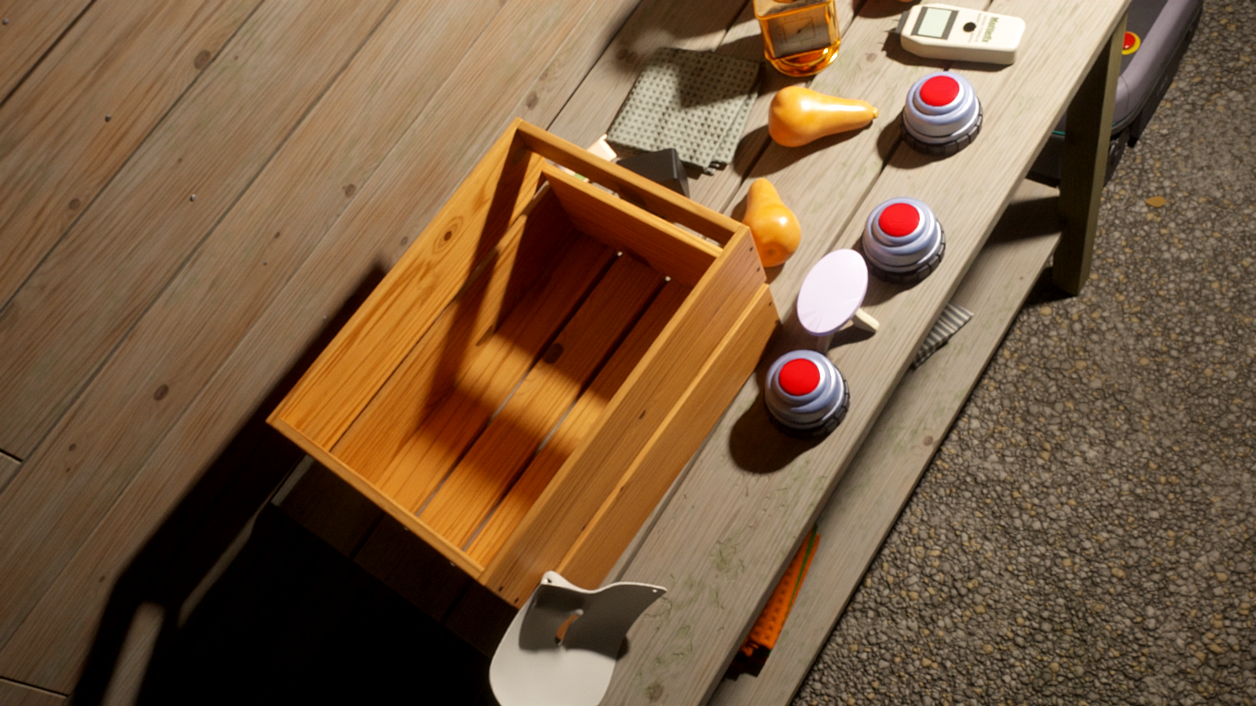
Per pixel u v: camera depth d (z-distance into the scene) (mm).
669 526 1128
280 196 1124
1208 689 1650
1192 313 1902
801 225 1242
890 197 1226
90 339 1016
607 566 1113
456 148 1306
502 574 952
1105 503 1806
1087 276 1966
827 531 1679
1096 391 1889
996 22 1255
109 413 1065
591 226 1268
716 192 1293
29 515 1038
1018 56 1260
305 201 1153
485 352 1274
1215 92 2071
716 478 1137
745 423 1155
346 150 1170
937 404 1719
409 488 1222
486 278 1227
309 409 1103
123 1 909
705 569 1098
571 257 1299
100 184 961
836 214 1236
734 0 1415
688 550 1112
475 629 1139
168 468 1153
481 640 1132
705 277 1008
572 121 1403
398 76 1186
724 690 1619
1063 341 1943
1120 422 1856
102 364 1041
